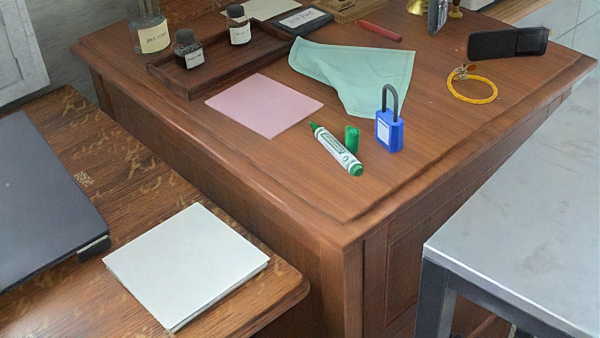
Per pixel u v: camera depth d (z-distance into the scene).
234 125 0.891
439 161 0.817
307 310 0.957
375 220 0.741
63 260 0.790
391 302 0.950
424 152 0.820
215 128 0.888
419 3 1.111
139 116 1.104
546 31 0.965
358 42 1.057
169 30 1.136
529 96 0.921
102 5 1.194
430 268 0.649
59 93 1.147
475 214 0.665
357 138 0.809
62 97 1.135
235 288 0.766
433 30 1.049
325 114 0.899
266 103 0.921
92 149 1.004
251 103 0.923
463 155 0.823
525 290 0.582
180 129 0.911
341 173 0.797
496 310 0.613
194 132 0.898
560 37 1.523
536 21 1.395
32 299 0.767
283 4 1.186
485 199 0.681
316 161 0.818
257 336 1.194
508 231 0.642
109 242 0.821
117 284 0.781
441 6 1.040
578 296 0.571
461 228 0.650
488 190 0.692
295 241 0.876
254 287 0.766
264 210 0.893
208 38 1.060
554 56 0.992
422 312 0.699
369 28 1.080
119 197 0.909
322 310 0.916
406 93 0.929
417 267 0.954
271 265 0.792
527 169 0.715
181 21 1.151
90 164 0.974
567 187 0.688
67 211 0.814
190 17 1.160
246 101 0.928
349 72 0.972
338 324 0.876
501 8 1.311
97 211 0.823
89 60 1.089
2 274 0.748
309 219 0.749
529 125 0.979
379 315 0.921
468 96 0.914
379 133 0.831
